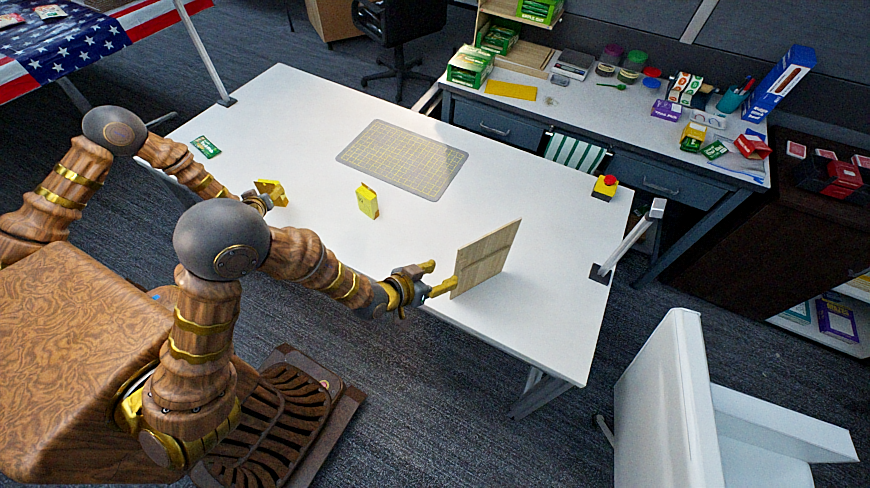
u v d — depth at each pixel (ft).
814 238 4.450
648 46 5.088
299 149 4.554
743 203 4.937
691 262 5.665
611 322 6.026
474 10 12.656
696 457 2.076
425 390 5.282
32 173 7.432
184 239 1.176
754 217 4.601
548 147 4.812
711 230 5.472
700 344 2.457
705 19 4.599
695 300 6.333
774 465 3.547
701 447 2.095
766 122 4.762
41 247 2.071
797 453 3.484
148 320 1.753
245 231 1.230
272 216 3.917
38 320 1.732
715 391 3.365
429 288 2.379
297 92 5.259
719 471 2.029
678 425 2.278
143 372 1.700
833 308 5.823
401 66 9.499
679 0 4.588
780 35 4.400
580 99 4.901
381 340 5.689
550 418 5.133
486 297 3.451
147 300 1.832
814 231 4.388
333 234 3.810
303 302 6.012
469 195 4.213
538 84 5.076
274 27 11.409
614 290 6.383
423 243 3.789
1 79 4.509
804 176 4.243
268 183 3.688
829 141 4.884
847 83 4.435
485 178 4.387
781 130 4.988
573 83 5.125
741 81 4.894
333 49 10.785
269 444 3.547
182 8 4.050
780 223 4.506
